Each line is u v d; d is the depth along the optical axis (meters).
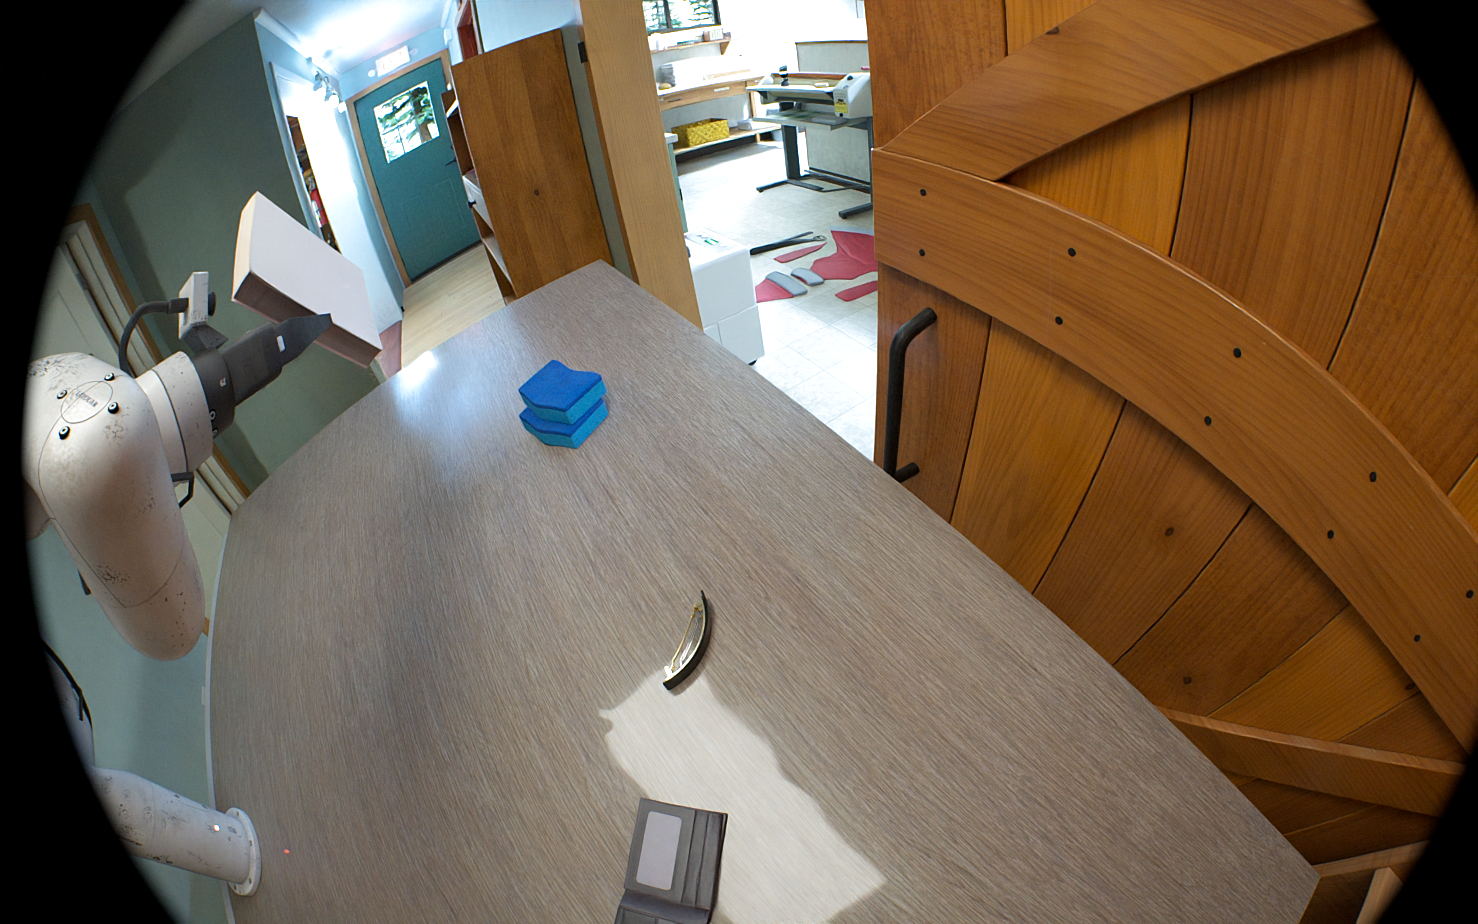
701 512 0.503
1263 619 0.265
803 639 0.406
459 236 3.735
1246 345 0.210
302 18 0.695
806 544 0.467
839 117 2.725
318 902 0.181
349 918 0.183
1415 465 0.099
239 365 0.169
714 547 0.475
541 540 0.497
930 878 0.259
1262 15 0.068
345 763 0.311
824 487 0.509
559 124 1.024
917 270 0.447
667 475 0.540
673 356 0.684
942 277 0.427
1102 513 0.412
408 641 0.418
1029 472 0.477
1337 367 0.151
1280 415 0.202
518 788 0.323
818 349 2.084
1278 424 0.206
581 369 0.692
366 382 1.871
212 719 0.294
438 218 3.484
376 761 0.321
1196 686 0.359
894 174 0.398
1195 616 0.343
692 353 0.683
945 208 0.378
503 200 1.065
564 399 0.561
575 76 0.926
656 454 0.562
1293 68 0.078
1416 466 0.098
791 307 2.327
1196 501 0.309
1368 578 0.146
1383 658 0.133
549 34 0.823
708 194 3.692
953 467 0.579
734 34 3.941
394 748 0.334
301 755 0.303
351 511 0.557
